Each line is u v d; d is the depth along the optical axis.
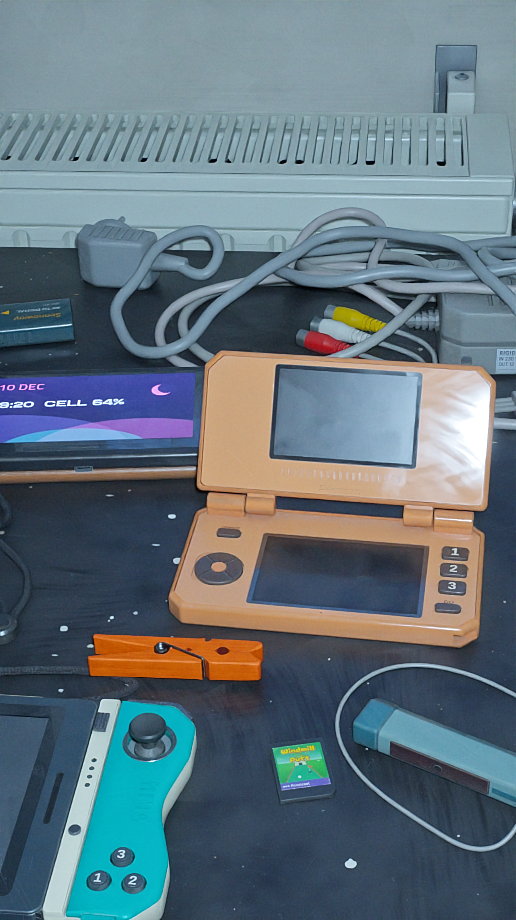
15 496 0.729
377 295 0.818
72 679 0.621
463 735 0.571
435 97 0.986
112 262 0.890
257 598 0.645
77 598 0.664
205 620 0.644
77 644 0.639
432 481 0.678
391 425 0.681
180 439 0.737
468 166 0.921
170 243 0.881
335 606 0.640
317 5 1.002
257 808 0.561
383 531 0.682
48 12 1.022
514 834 0.547
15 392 0.776
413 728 0.574
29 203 0.941
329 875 0.534
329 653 0.630
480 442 0.675
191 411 0.757
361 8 1.000
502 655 0.627
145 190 0.928
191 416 0.753
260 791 0.568
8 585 0.673
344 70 1.026
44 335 0.846
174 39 1.025
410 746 0.568
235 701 0.608
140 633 0.644
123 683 0.619
